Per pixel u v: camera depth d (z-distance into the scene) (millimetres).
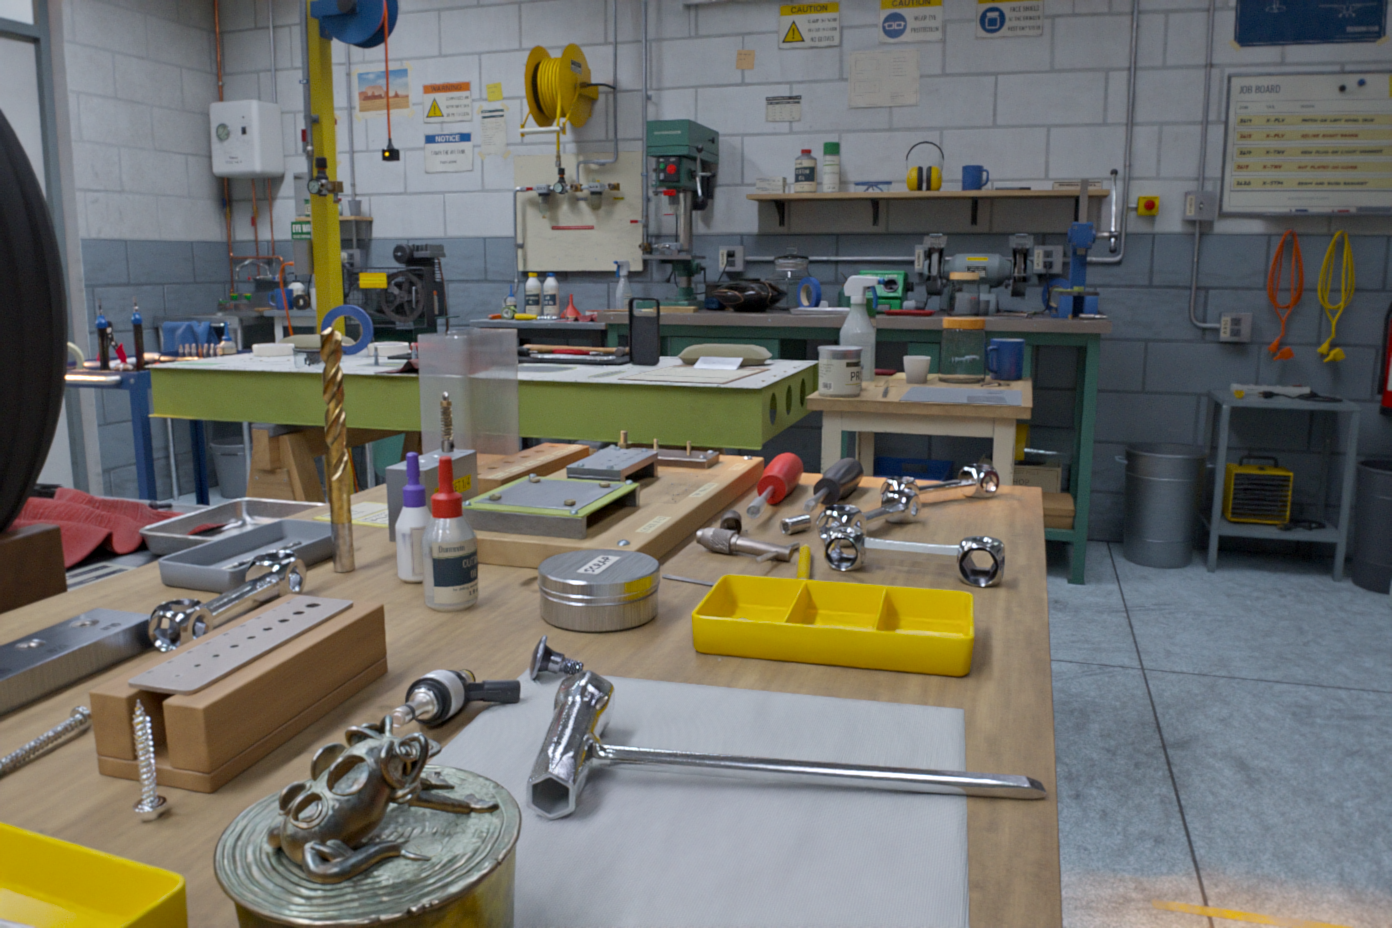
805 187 4116
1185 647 2973
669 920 303
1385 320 3602
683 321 3818
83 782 381
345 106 4832
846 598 565
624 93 4416
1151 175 3854
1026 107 3946
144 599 596
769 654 505
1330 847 1921
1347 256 3698
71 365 2847
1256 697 2617
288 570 590
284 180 5001
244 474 4861
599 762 379
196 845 340
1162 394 3974
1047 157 3956
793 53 4176
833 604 567
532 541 658
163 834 346
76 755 402
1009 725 434
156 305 4739
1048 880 322
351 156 4845
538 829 353
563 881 322
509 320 4308
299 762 400
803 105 4200
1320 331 3768
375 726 281
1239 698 2612
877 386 2378
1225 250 3820
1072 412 4085
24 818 354
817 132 4203
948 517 797
